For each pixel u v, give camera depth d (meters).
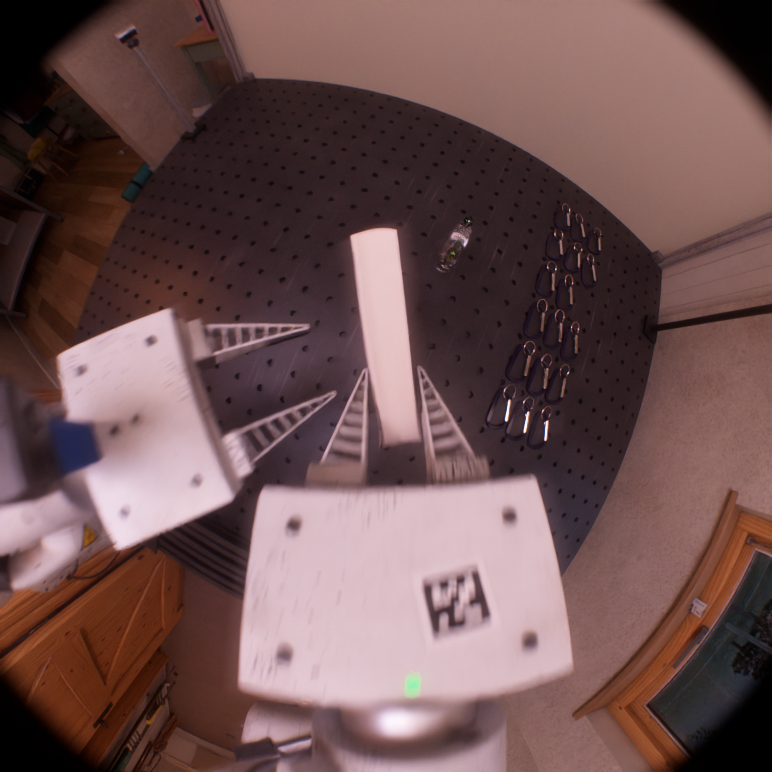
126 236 0.428
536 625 0.063
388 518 0.096
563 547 0.507
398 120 0.458
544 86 0.275
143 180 1.006
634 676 0.300
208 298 0.451
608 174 0.393
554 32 0.142
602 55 0.136
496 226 0.477
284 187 0.451
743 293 0.354
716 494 0.368
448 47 0.268
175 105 0.306
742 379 0.368
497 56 0.252
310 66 0.384
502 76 0.297
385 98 0.453
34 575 0.063
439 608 0.072
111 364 0.104
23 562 0.062
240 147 0.439
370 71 0.384
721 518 0.315
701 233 0.318
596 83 0.201
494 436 0.487
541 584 0.073
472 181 0.472
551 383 0.485
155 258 0.447
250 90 0.429
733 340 0.416
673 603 0.331
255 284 0.456
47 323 1.034
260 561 0.083
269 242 0.454
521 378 0.479
